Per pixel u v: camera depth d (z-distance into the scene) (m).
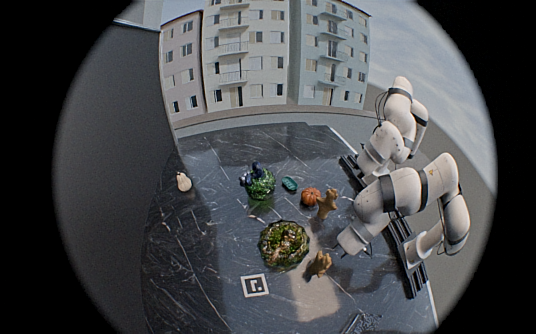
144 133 0.531
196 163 0.789
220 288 0.344
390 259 0.372
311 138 0.989
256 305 0.311
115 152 0.297
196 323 0.213
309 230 0.514
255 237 0.494
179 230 0.484
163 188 0.640
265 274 0.395
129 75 0.257
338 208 0.581
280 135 1.008
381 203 0.220
